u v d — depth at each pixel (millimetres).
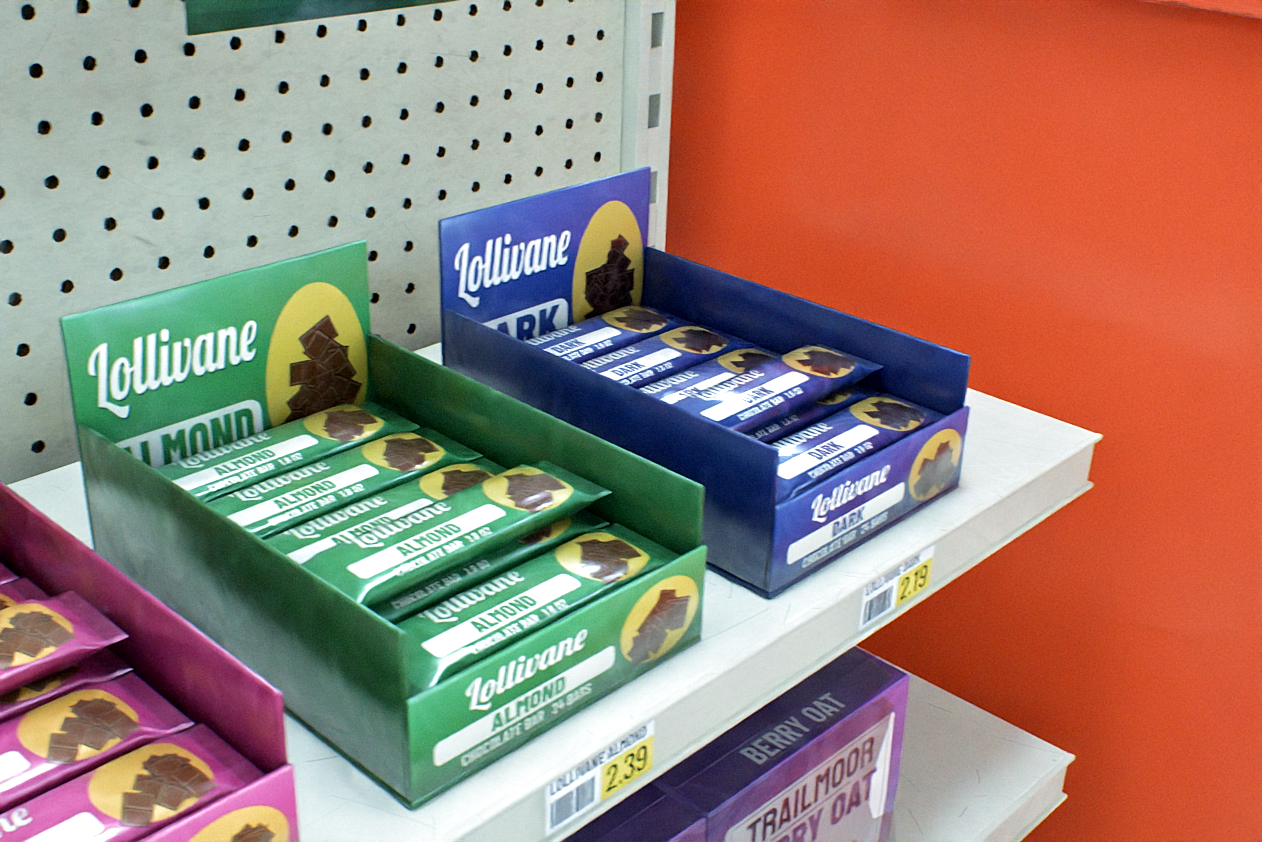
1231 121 762
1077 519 898
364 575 516
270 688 434
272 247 770
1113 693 917
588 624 528
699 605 577
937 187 898
